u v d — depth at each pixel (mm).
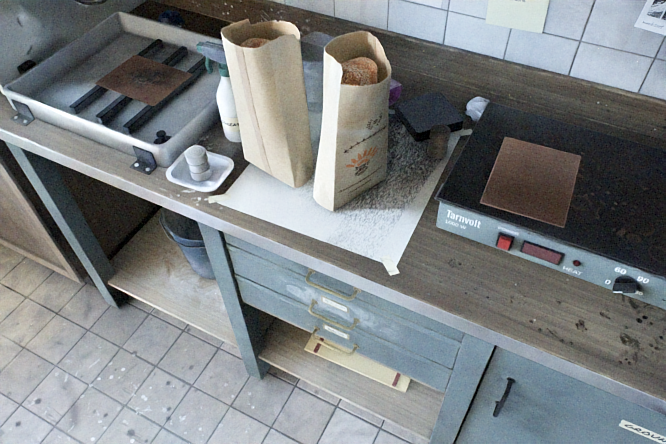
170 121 1314
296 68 1005
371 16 1402
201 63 1432
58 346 1938
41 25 1416
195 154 1136
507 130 1120
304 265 1084
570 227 951
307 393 1810
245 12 1562
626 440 1069
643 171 1036
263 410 1775
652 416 975
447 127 1182
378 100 930
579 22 1174
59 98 1381
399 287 1000
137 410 1783
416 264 1033
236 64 980
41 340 1954
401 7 1345
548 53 1253
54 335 1967
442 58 1368
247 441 1712
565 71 1264
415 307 1001
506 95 1356
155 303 1860
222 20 1622
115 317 2010
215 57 1122
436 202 1135
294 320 1401
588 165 1049
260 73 972
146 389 1829
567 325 944
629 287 919
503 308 968
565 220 960
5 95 1400
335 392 1645
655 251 914
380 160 1114
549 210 975
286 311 1386
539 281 1003
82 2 1287
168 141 1179
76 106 1326
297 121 1079
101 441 1719
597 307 966
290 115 1057
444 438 1455
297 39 1022
